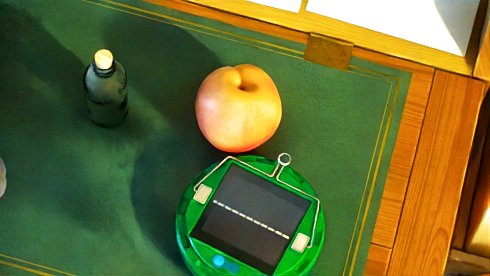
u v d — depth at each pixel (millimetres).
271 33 1283
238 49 1272
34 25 1270
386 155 1230
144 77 1251
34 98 1234
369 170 1221
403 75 1270
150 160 1212
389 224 1198
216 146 1189
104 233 1176
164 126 1229
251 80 1178
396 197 1211
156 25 1278
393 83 1265
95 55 1143
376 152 1230
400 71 1272
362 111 1249
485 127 1949
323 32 1287
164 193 1198
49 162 1205
